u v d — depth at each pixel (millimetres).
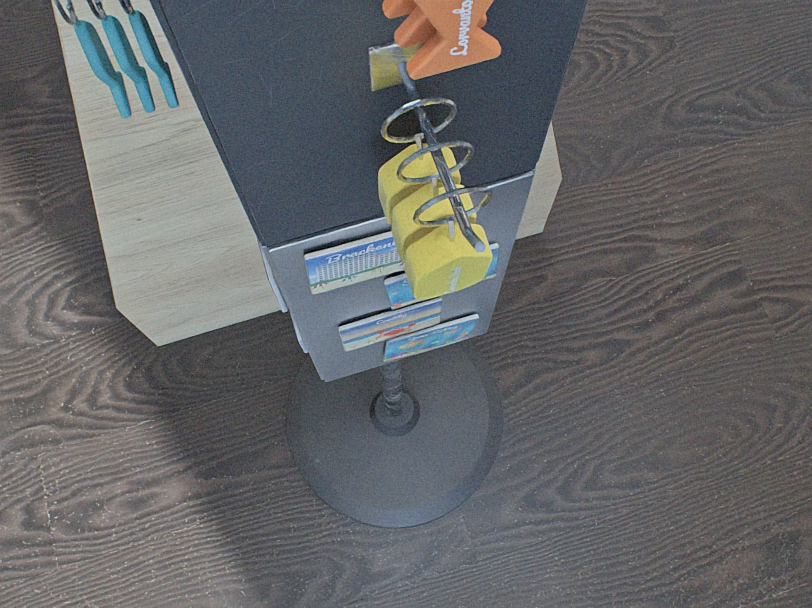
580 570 1243
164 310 1229
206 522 1267
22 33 1565
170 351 1358
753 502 1276
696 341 1362
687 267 1405
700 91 1520
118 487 1285
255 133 310
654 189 1454
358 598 1231
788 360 1351
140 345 1361
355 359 647
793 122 1498
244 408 1326
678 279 1398
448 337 649
